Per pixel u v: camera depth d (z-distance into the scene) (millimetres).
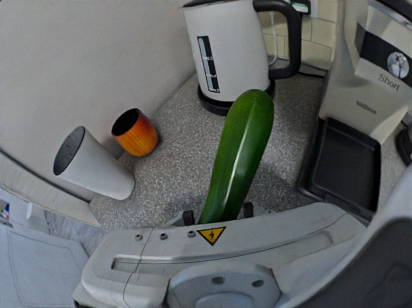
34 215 1408
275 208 212
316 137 221
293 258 69
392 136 189
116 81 275
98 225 362
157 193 272
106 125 301
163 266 82
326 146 205
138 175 302
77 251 1105
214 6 146
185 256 87
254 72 239
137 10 213
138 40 263
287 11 140
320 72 321
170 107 377
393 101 102
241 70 232
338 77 148
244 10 153
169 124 347
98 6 146
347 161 184
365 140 179
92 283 60
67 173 158
